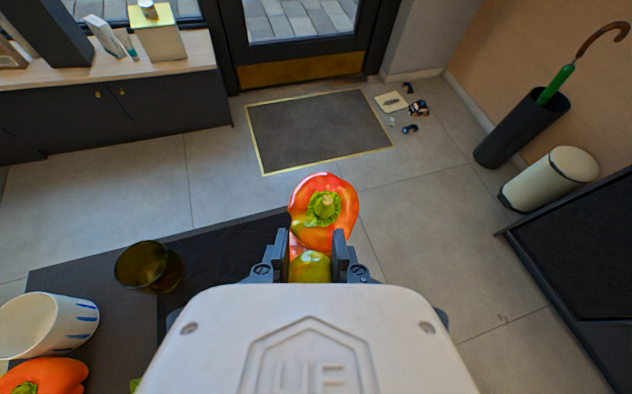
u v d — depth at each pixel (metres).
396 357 0.076
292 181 1.527
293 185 1.514
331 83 1.970
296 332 0.082
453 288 1.303
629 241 0.935
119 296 0.443
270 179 1.521
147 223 1.333
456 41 1.887
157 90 1.314
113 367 0.397
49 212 1.320
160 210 1.373
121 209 1.358
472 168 1.690
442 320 0.116
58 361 0.345
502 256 1.409
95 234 1.285
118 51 1.205
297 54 1.718
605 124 1.268
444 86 2.075
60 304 0.357
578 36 1.288
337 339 0.080
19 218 1.295
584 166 1.231
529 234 1.264
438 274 1.331
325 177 0.220
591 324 1.113
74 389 0.356
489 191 1.612
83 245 1.256
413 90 1.976
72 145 1.432
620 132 1.227
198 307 0.093
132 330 0.421
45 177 1.410
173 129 1.581
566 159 1.252
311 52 1.738
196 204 1.407
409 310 0.093
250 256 0.493
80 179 1.421
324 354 0.076
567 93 1.374
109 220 1.324
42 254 1.223
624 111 1.200
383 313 0.091
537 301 1.307
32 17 0.994
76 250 1.242
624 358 1.036
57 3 1.054
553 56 1.395
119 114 1.360
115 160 1.496
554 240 1.163
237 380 0.068
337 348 0.078
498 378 1.133
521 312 1.275
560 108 1.363
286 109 1.798
